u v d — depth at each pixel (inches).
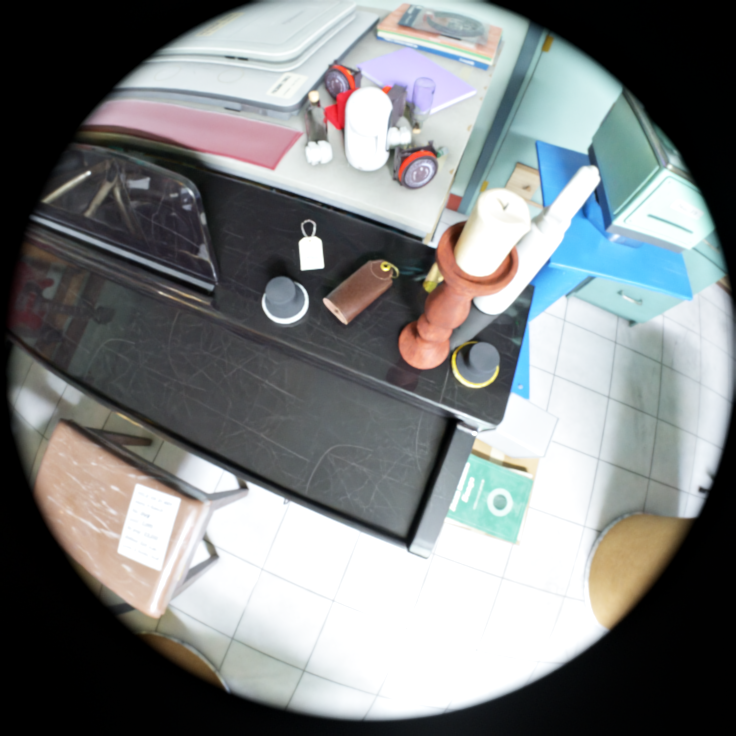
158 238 17.98
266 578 45.32
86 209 18.21
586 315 61.83
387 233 21.26
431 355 18.10
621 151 20.12
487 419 17.67
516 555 47.75
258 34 22.86
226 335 23.59
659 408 56.37
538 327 60.43
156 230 17.48
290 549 46.86
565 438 53.95
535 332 60.07
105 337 23.70
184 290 18.64
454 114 24.92
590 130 42.14
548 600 45.51
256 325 18.81
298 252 20.50
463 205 65.69
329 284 19.87
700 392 57.82
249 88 22.72
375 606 44.80
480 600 45.48
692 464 52.97
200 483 49.15
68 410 51.29
